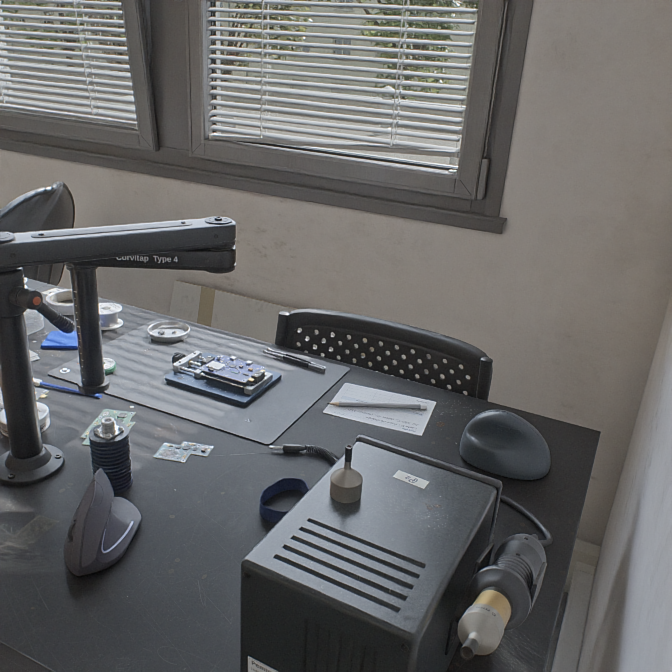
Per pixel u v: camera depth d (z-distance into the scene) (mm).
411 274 1631
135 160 1851
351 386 1059
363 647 457
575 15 1295
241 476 824
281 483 796
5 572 656
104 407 953
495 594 461
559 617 1615
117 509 725
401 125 1509
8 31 1886
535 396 1598
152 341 1162
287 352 1155
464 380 1096
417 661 442
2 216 1550
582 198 1402
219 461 850
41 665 564
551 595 674
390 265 1647
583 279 1457
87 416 928
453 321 1624
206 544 710
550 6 1308
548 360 1553
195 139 1746
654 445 907
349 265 1697
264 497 777
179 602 635
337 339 1185
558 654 1385
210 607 632
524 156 1424
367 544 510
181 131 1781
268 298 1842
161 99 1774
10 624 600
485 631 418
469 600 493
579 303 1478
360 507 546
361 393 1039
